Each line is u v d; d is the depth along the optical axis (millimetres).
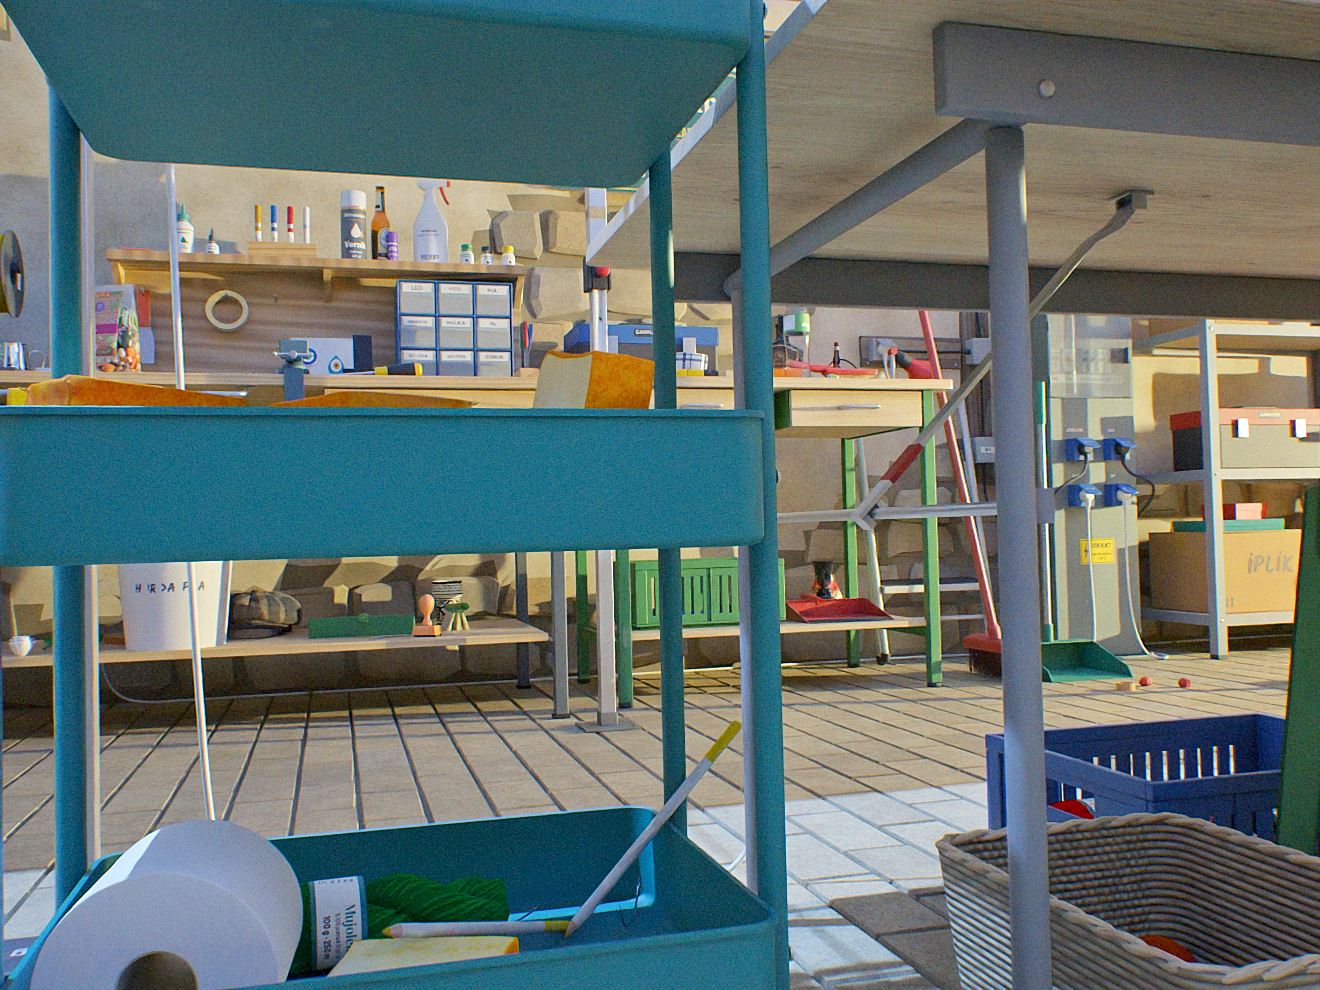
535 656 3393
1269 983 688
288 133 773
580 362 647
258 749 2361
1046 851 752
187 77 676
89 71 664
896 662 3588
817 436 3343
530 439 605
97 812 1057
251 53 644
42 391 700
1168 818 1044
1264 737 1486
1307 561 1029
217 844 651
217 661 3147
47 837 1691
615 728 2475
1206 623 3509
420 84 694
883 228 1202
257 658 3181
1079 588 3524
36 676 3027
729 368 3599
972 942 933
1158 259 1377
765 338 682
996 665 3139
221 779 2076
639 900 896
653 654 3480
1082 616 3523
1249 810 1151
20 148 3065
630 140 803
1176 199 1120
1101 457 3561
